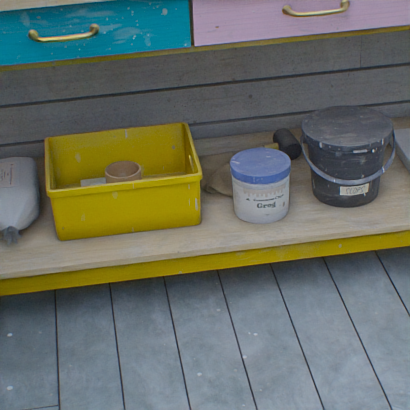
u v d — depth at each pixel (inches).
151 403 89.87
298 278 105.17
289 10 84.66
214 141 115.27
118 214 97.96
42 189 107.66
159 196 97.58
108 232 98.89
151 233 99.22
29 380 93.28
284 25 86.12
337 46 113.34
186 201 98.34
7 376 93.90
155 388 91.55
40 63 85.42
